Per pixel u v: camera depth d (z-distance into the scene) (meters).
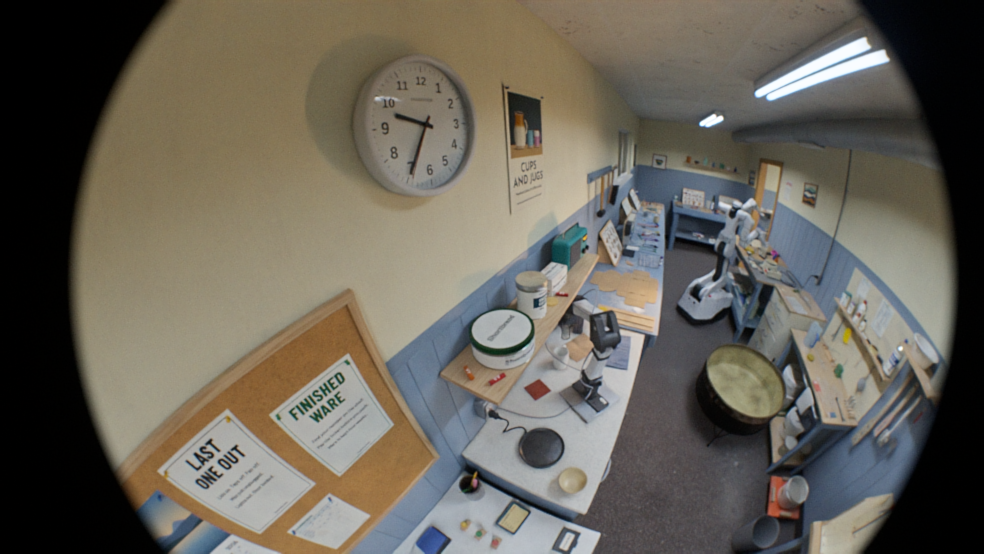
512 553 0.619
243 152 0.207
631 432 1.710
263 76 0.184
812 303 1.397
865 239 0.727
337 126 0.326
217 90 0.132
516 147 0.800
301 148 0.286
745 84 0.945
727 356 1.814
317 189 0.332
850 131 0.455
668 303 3.140
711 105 1.828
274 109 0.223
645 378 2.162
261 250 0.270
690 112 2.518
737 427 1.221
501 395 0.629
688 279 3.627
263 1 0.108
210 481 0.140
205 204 0.176
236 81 0.151
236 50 0.125
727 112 1.916
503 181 0.790
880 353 0.455
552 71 0.899
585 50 1.064
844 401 0.651
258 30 0.135
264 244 0.273
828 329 1.120
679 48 0.792
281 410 0.300
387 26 0.312
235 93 0.159
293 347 0.325
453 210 0.631
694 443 1.488
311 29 0.205
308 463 0.339
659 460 1.449
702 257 4.285
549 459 0.850
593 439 0.920
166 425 0.099
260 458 0.246
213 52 0.094
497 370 0.704
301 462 0.325
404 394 0.596
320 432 0.370
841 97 0.376
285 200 0.288
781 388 1.269
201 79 0.101
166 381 0.123
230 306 0.233
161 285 0.128
